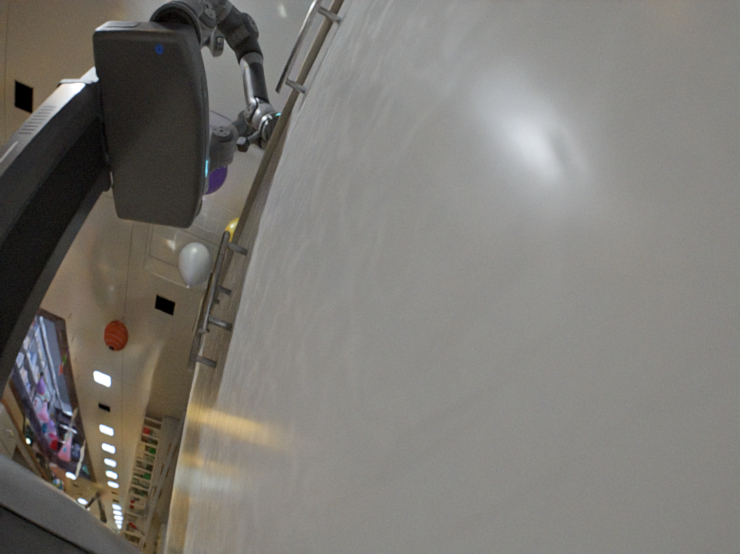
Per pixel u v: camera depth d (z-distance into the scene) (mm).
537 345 66
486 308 82
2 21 1355
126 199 818
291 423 174
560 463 54
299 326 205
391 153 159
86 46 1635
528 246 75
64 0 1425
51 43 1560
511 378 70
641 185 53
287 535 141
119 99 656
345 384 134
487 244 88
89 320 3168
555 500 53
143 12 1591
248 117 914
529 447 61
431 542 74
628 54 60
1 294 418
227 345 478
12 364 452
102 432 4899
